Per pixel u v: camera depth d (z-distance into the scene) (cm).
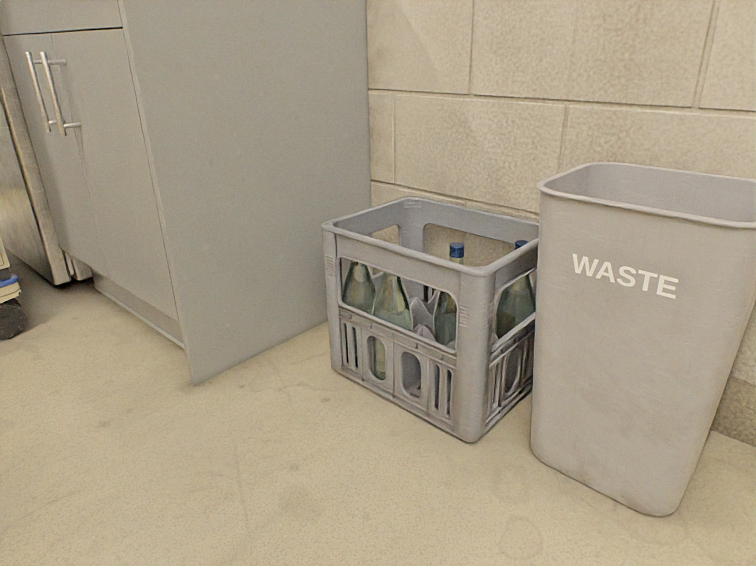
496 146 113.9
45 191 146.1
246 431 101.6
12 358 126.2
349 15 122.4
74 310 149.4
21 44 123.6
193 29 95.8
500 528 80.8
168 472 91.8
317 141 124.5
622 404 78.3
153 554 76.9
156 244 106.4
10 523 82.1
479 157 117.5
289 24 110.8
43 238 149.6
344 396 111.7
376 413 106.4
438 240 132.8
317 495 86.9
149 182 99.8
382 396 111.6
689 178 85.1
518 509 84.1
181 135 99.0
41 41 114.7
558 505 84.8
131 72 91.6
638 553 76.7
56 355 127.3
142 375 119.3
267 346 128.7
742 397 95.8
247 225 115.4
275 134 115.0
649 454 78.2
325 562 75.6
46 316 146.1
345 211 137.6
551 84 101.9
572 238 74.5
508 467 92.5
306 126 120.9
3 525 81.7
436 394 102.5
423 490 87.8
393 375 106.1
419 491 87.6
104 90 100.8
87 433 101.3
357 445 97.9
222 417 105.5
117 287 149.8
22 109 138.3
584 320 77.7
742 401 96.0
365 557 76.3
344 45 123.5
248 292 120.2
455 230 128.2
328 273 109.6
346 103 128.5
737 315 66.2
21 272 175.2
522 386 109.5
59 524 81.9
